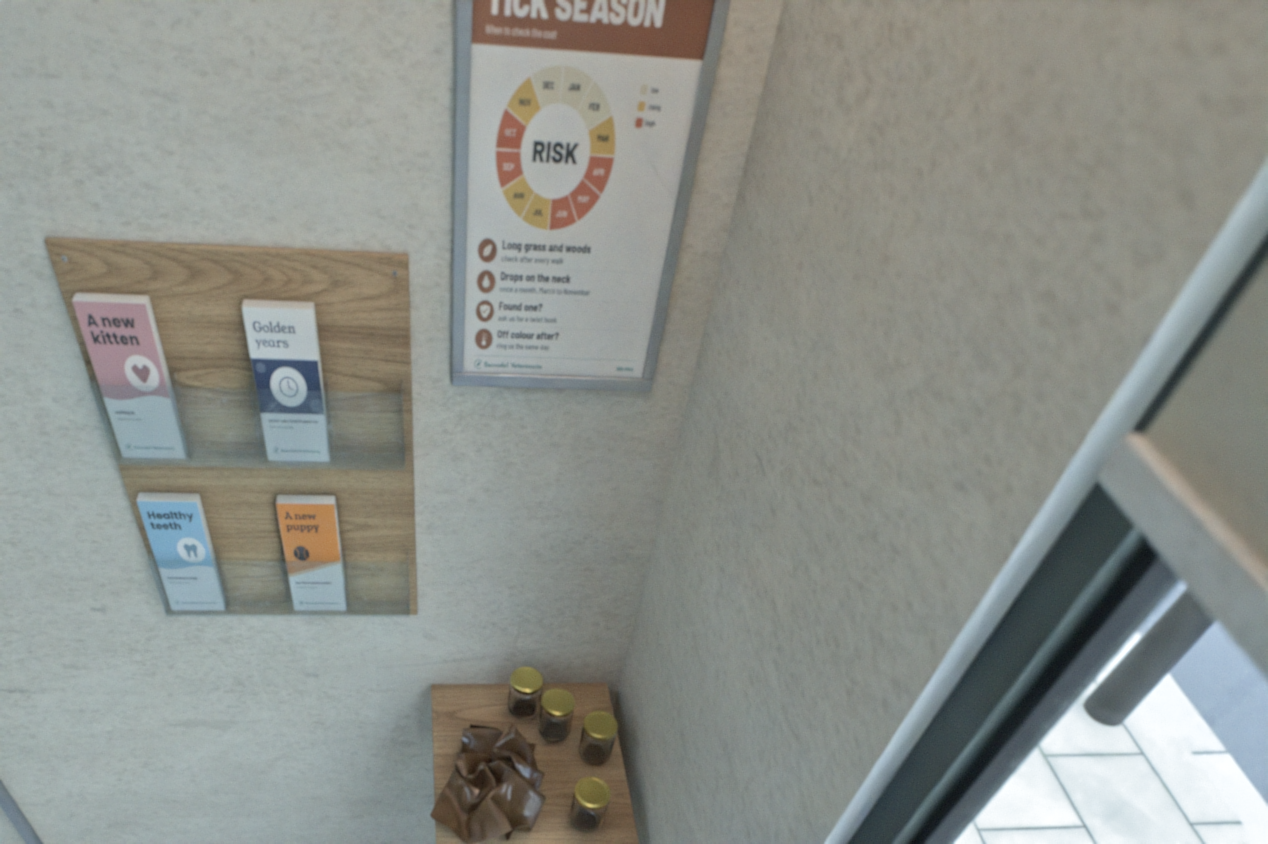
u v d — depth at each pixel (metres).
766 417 0.992
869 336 0.764
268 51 0.921
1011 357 0.583
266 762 1.865
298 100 0.957
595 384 1.236
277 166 1.004
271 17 0.900
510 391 1.245
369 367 1.189
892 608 0.736
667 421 1.304
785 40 0.922
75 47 0.905
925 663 0.689
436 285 1.122
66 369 1.168
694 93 0.978
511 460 1.334
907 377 0.706
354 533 1.403
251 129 0.974
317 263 1.079
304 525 1.352
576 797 1.456
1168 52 0.458
